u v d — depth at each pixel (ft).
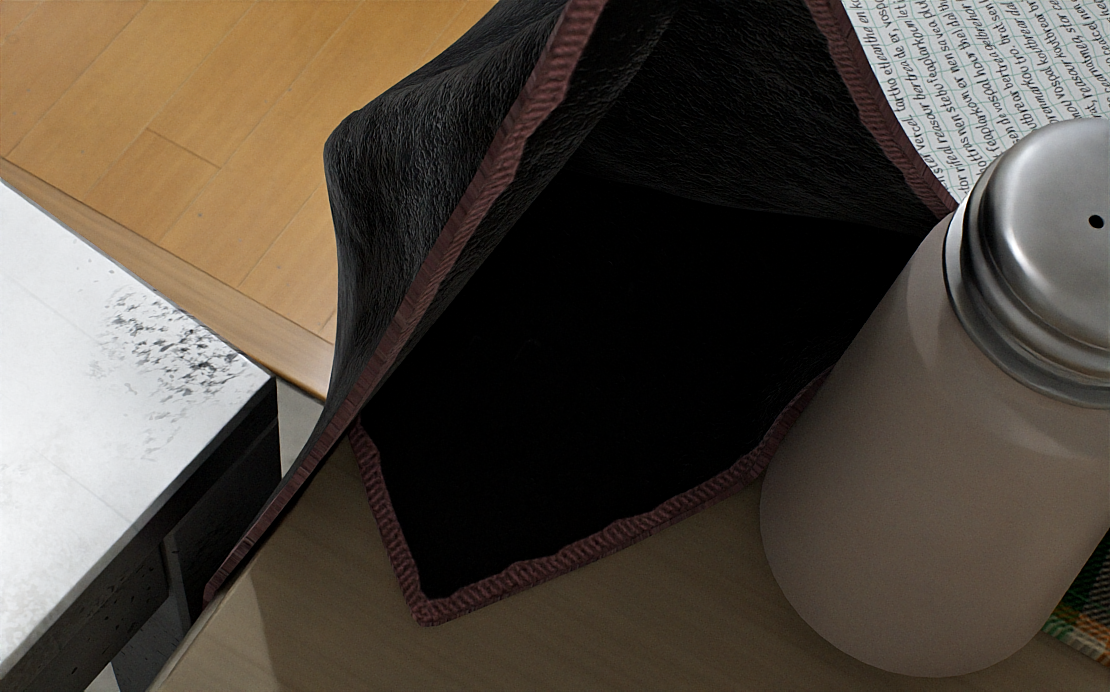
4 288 1.179
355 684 1.043
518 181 0.823
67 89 4.996
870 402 0.913
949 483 0.885
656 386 1.147
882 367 0.897
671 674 1.065
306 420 4.577
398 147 1.048
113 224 4.783
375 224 1.113
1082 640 1.088
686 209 1.199
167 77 5.046
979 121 1.281
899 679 1.077
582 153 1.104
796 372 1.136
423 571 1.073
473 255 0.869
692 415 1.141
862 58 0.826
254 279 4.760
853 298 1.169
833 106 0.880
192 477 1.138
